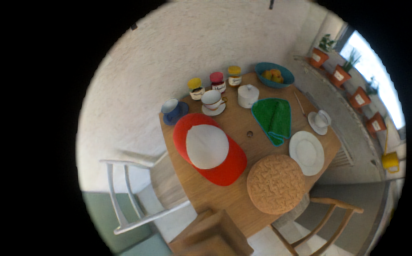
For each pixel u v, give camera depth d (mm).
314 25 221
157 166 609
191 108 411
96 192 295
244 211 304
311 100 578
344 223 259
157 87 303
